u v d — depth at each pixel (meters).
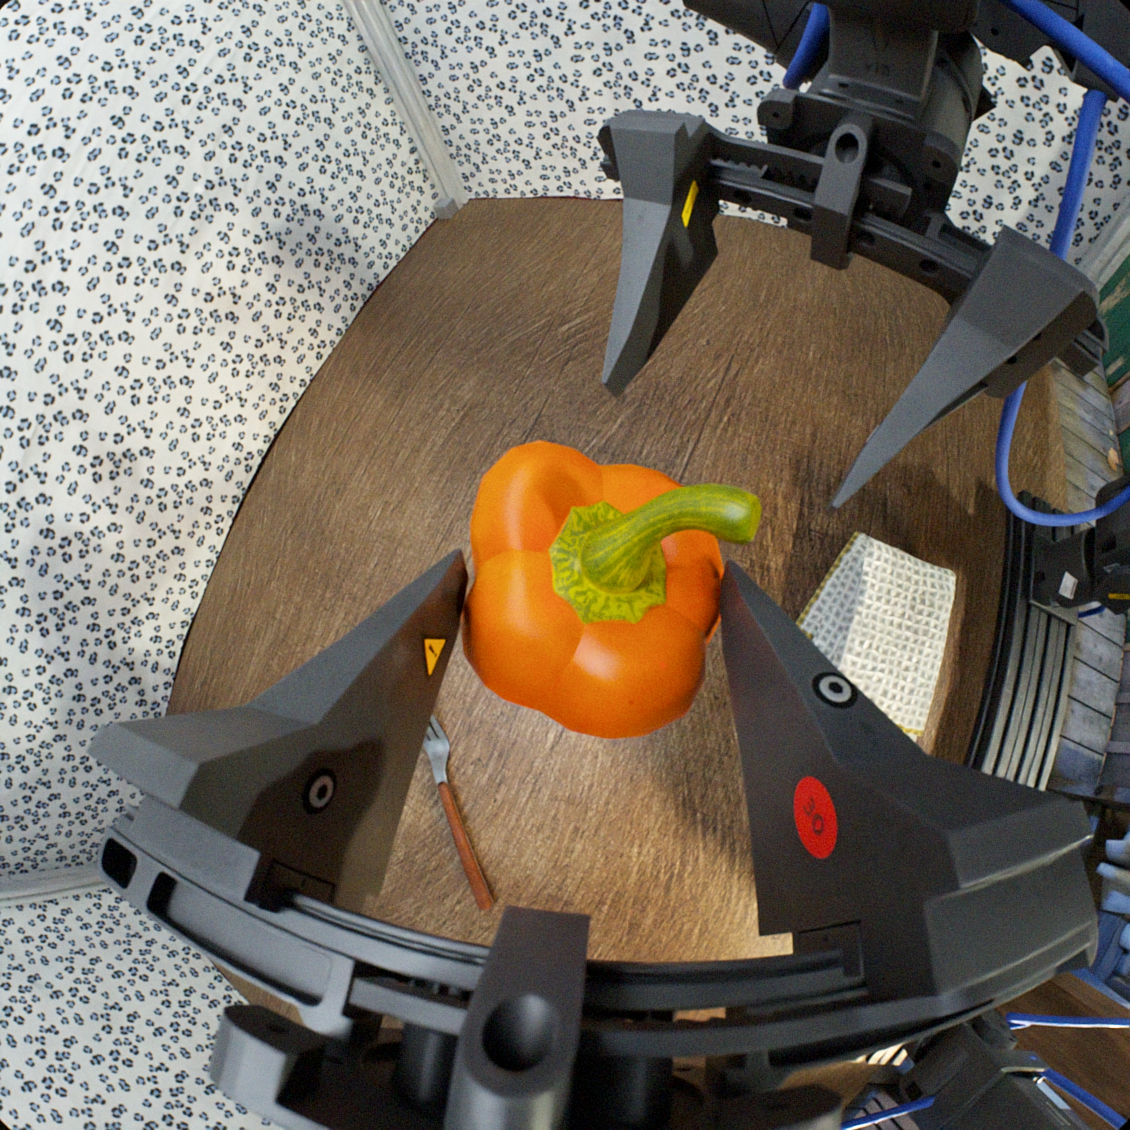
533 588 0.094
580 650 0.090
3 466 0.190
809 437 0.361
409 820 0.342
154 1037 0.170
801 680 0.063
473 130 0.443
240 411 0.445
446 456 0.432
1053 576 0.227
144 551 0.372
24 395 0.193
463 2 0.241
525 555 0.098
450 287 0.513
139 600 0.379
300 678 0.065
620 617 0.092
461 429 0.438
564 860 0.310
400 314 0.518
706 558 0.100
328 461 0.469
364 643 0.074
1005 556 0.286
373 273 0.536
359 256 0.499
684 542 0.101
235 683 0.419
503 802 0.332
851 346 0.376
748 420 0.377
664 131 0.079
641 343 0.115
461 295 0.502
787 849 0.060
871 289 0.390
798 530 0.343
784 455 0.362
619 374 0.115
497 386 0.444
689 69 0.282
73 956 0.180
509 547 0.099
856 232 0.085
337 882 0.060
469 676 0.367
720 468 0.371
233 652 0.431
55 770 0.274
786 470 0.358
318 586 0.425
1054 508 0.261
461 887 0.317
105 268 0.216
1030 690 0.232
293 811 0.051
